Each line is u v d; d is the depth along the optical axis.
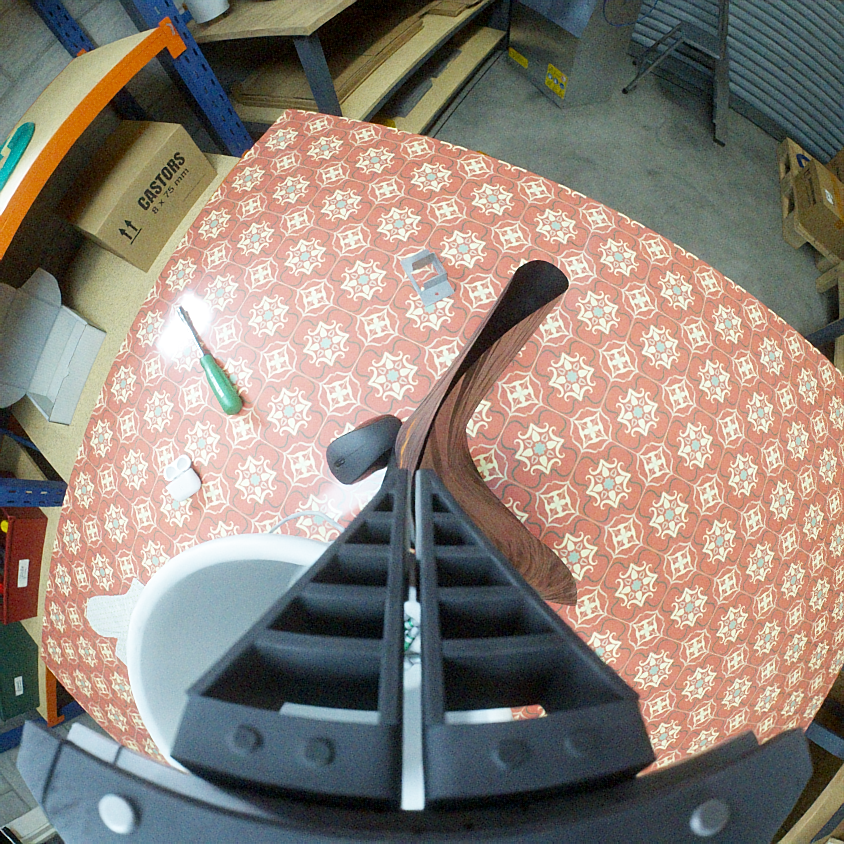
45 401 0.711
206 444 0.525
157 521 0.512
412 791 0.251
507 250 0.542
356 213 0.566
